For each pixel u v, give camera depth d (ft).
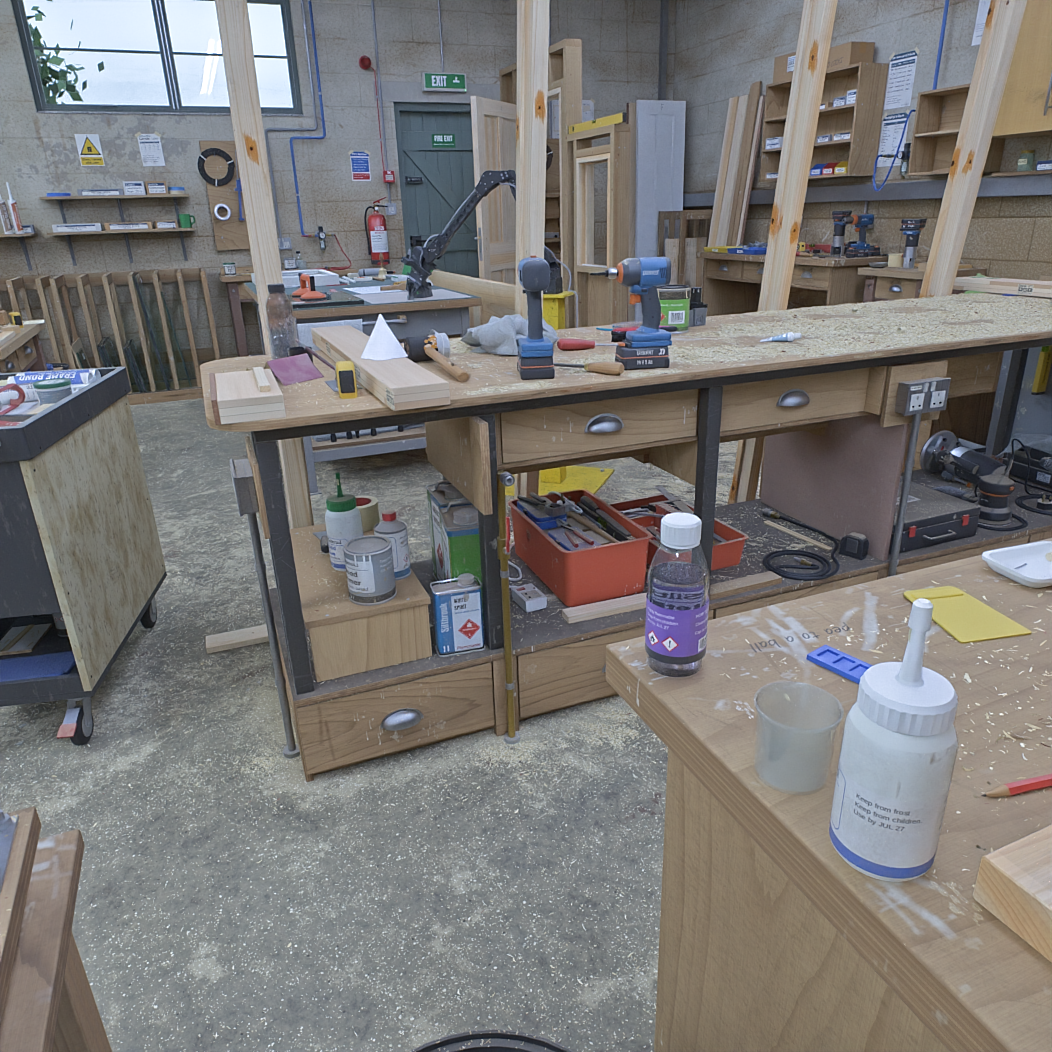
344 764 6.085
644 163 22.161
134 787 6.094
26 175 18.096
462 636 6.225
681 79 22.656
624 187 16.737
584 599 6.961
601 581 6.952
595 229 23.657
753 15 19.547
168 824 5.709
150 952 4.711
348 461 14.068
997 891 1.448
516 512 7.756
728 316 8.752
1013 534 8.208
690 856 2.475
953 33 14.773
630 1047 4.094
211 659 7.843
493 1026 4.221
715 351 6.542
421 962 4.595
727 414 6.567
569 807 5.753
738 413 6.606
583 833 5.509
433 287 14.104
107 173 18.658
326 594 6.148
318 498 12.256
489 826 5.598
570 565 6.769
